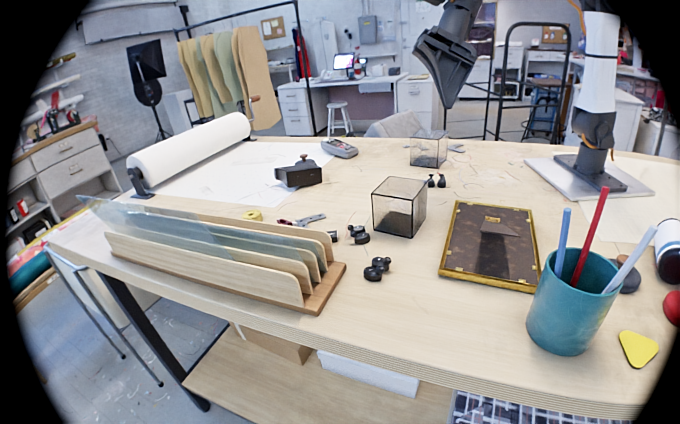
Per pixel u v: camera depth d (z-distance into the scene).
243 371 1.059
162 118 5.724
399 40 5.863
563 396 0.270
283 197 0.711
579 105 0.578
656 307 0.329
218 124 1.011
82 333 1.572
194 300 0.458
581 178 0.621
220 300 0.437
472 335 0.344
